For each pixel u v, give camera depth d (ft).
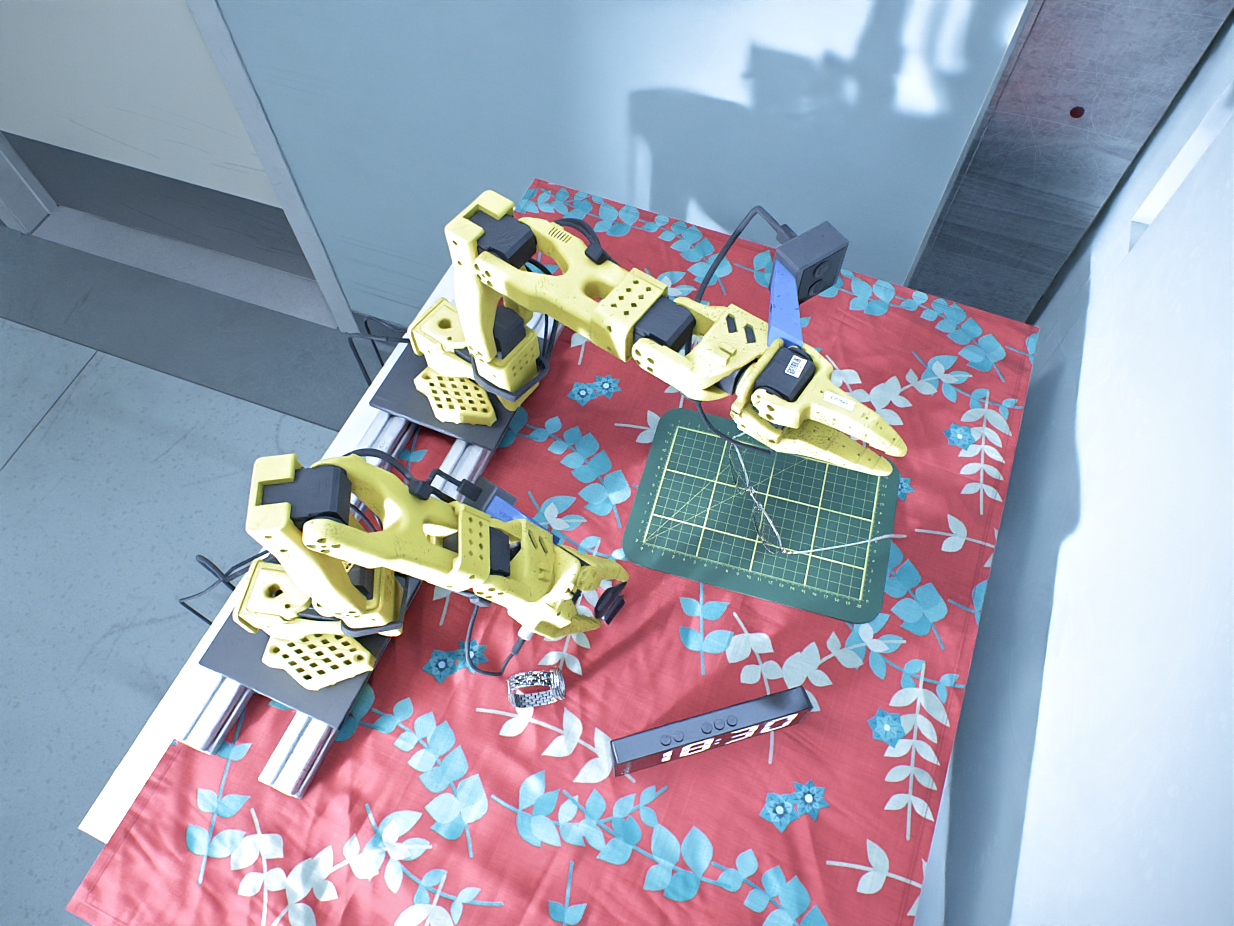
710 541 2.505
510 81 3.949
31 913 4.649
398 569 1.721
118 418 6.279
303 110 4.637
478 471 2.595
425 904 2.044
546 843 2.110
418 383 2.597
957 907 2.419
